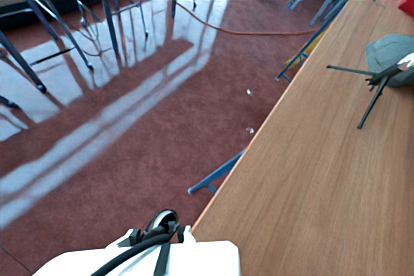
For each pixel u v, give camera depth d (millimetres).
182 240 227
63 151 1289
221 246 183
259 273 353
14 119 1289
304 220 423
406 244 474
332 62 719
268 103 2030
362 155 560
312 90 619
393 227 484
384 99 711
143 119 1548
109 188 1278
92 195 1234
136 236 232
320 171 492
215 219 369
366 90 704
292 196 439
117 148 1397
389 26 976
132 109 1556
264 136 486
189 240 208
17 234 1073
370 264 426
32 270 1035
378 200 507
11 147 1222
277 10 2863
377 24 953
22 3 1501
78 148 1323
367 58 788
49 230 1111
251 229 381
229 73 2044
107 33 1793
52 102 1399
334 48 763
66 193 1200
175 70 1849
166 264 159
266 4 2842
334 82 671
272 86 2157
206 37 2172
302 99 587
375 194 512
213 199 388
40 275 174
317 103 599
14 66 1430
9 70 1409
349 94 666
